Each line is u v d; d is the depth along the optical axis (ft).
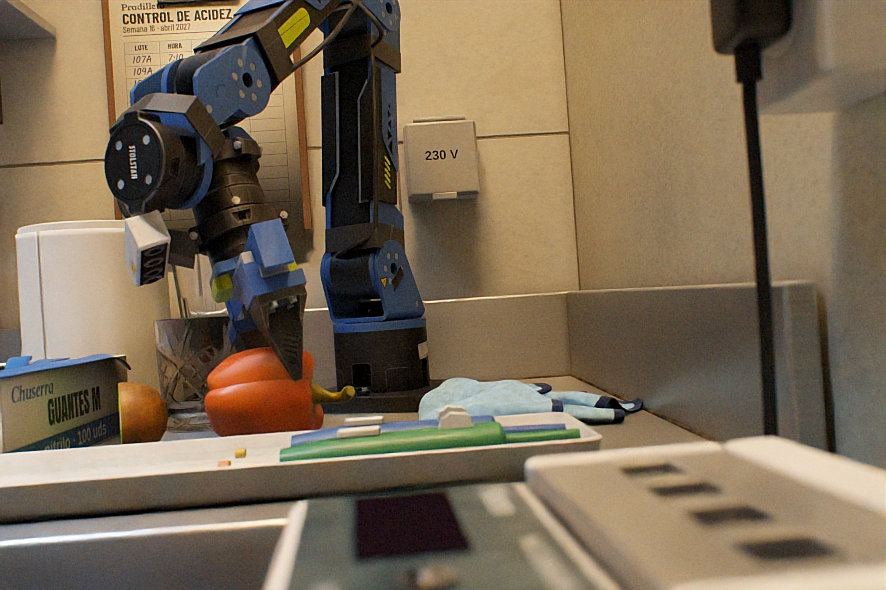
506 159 3.498
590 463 0.836
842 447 1.449
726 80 1.842
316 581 0.588
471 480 1.570
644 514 0.640
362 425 1.786
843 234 1.398
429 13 3.489
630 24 2.537
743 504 0.657
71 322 2.760
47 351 2.776
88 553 1.412
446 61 3.491
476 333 3.421
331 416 2.688
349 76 2.874
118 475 1.521
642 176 2.519
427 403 2.399
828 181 1.436
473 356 3.420
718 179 1.926
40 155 3.420
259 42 2.327
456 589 0.552
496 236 3.494
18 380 1.988
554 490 0.753
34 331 2.801
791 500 0.650
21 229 2.841
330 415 2.714
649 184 2.455
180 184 2.085
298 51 3.425
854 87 1.185
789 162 1.573
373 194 2.754
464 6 3.495
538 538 0.652
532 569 0.581
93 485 1.518
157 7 3.401
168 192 2.073
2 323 3.409
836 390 1.456
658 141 2.344
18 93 3.418
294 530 0.733
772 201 1.655
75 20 3.430
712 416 1.853
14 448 1.948
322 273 2.854
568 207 3.507
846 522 0.584
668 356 2.138
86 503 1.522
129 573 1.414
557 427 1.804
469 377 3.418
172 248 2.178
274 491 1.543
